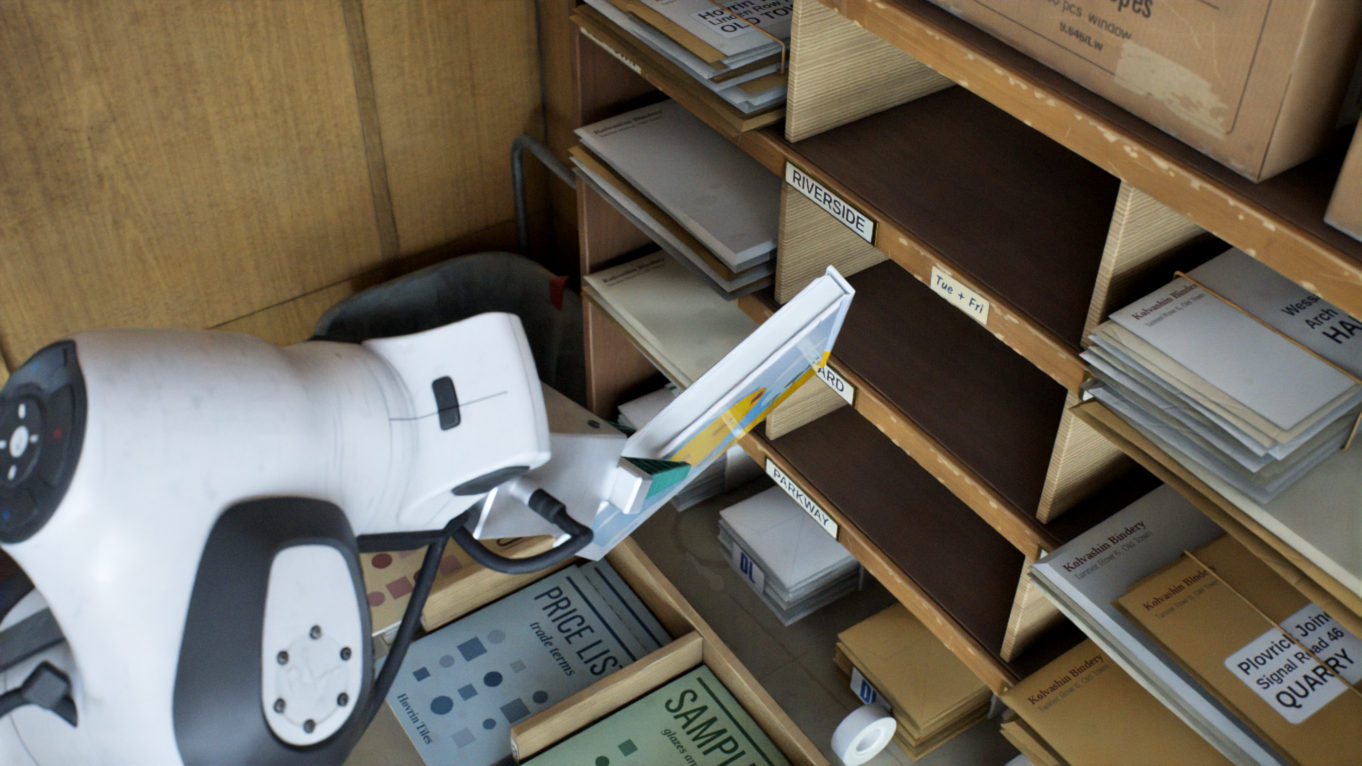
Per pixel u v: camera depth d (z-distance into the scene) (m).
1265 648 0.725
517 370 0.534
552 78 1.868
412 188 1.869
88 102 1.539
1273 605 0.748
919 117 0.974
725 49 0.920
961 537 1.046
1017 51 0.745
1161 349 0.680
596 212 1.251
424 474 0.536
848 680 1.169
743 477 1.367
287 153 1.726
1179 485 0.681
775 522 1.252
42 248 1.603
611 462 0.651
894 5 0.787
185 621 0.449
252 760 0.453
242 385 0.477
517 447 0.526
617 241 1.287
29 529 0.434
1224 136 0.647
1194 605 0.748
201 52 1.585
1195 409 0.662
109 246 1.652
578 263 2.026
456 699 1.118
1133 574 0.790
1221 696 0.707
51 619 0.493
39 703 0.456
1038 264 0.835
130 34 1.524
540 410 0.537
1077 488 0.858
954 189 0.900
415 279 1.850
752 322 1.216
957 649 0.981
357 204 1.831
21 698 0.457
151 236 1.678
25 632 0.496
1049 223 0.870
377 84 1.747
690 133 1.142
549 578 1.221
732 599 1.261
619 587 1.218
